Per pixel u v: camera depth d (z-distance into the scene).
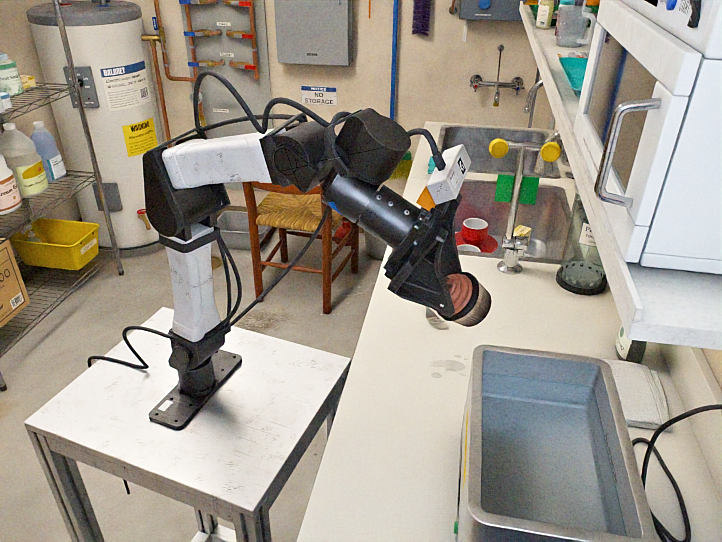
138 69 2.848
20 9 2.783
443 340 1.158
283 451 0.938
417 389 1.037
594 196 0.613
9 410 2.212
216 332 0.985
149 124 2.998
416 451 0.917
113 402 1.029
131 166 2.991
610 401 0.749
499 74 2.870
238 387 1.064
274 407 1.022
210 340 0.962
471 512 0.608
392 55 2.869
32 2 2.853
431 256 0.650
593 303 1.273
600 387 0.799
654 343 1.155
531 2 2.554
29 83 2.493
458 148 0.644
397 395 1.024
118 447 0.943
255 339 1.185
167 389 1.058
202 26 3.007
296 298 2.873
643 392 1.010
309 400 1.037
